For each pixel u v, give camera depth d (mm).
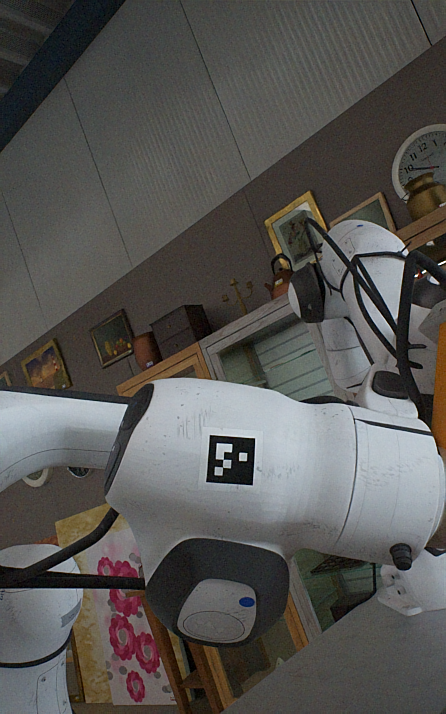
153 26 3301
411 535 309
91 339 3820
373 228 858
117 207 3636
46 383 4153
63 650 616
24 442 410
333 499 304
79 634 3971
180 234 3248
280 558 327
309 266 992
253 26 2905
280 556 327
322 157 2672
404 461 310
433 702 782
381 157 2505
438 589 1077
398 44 2483
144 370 3131
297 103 2799
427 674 858
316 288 978
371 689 873
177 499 305
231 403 315
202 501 304
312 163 2706
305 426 317
